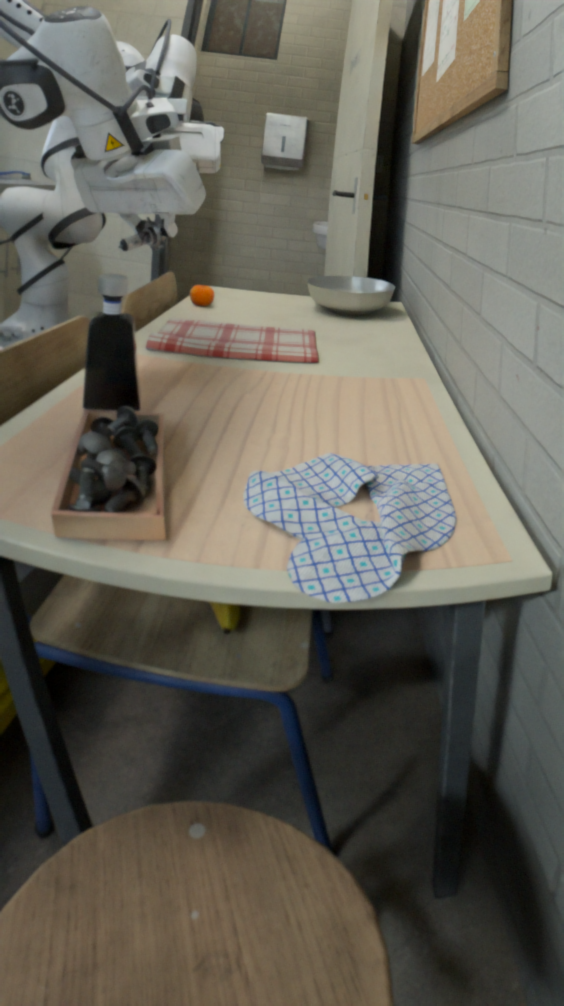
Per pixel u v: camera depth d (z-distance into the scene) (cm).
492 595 32.8
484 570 34.7
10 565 26.0
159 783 32.1
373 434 60.4
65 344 60.9
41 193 88.3
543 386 46.3
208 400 61.5
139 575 25.8
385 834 32.8
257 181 330.8
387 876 25.9
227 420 56.9
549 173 52.3
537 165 55.9
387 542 35.2
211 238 315.8
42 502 29.1
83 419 42.5
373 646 78.2
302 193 337.9
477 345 70.0
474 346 71.5
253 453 49.9
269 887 12.2
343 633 80.9
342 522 38.8
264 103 340.4
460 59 97.7
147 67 78.3
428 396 76.2
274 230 328.6
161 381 63.9
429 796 40.9
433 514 42.7
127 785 29.7
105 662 31.0
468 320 76.4
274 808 33.8
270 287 321.3
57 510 26.6
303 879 13.5
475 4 89.8
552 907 16.2
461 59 96.7
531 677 35.0
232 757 41.5
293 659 40.5
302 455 51.8
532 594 39.5
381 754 48.9
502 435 55.2
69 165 94.6
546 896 17.6
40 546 23.9
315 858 15.4
